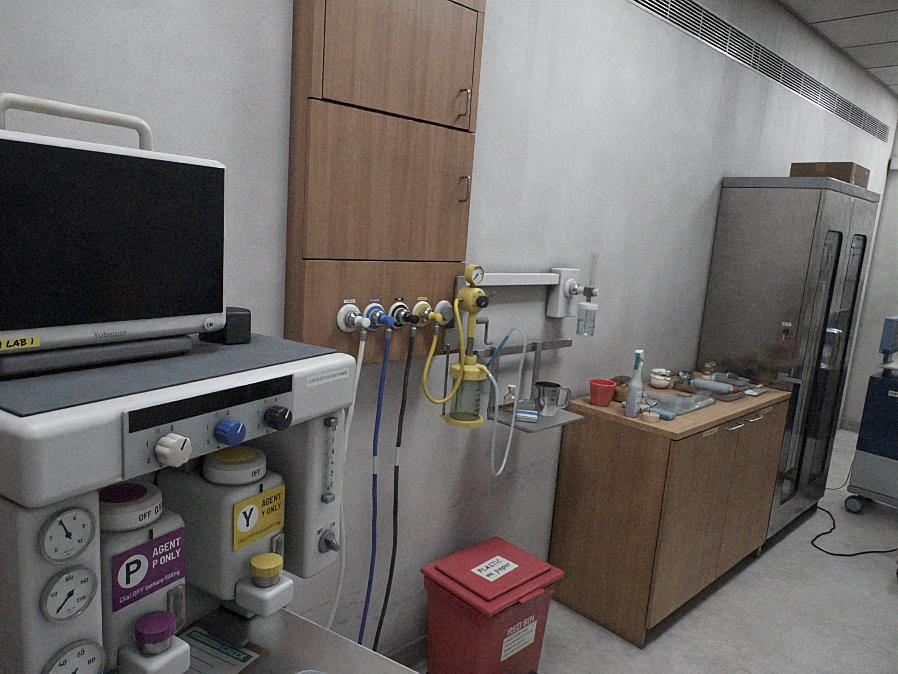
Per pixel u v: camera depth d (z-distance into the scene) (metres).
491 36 2.066
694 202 3.211
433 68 1.800
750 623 2.770
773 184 3.193
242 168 1.574
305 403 0.977
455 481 2.330
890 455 3.847
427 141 1.831
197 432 0.802
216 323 0.988
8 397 0.704
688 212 3.186
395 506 1.868
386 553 2.152
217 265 0.971
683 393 3.000
